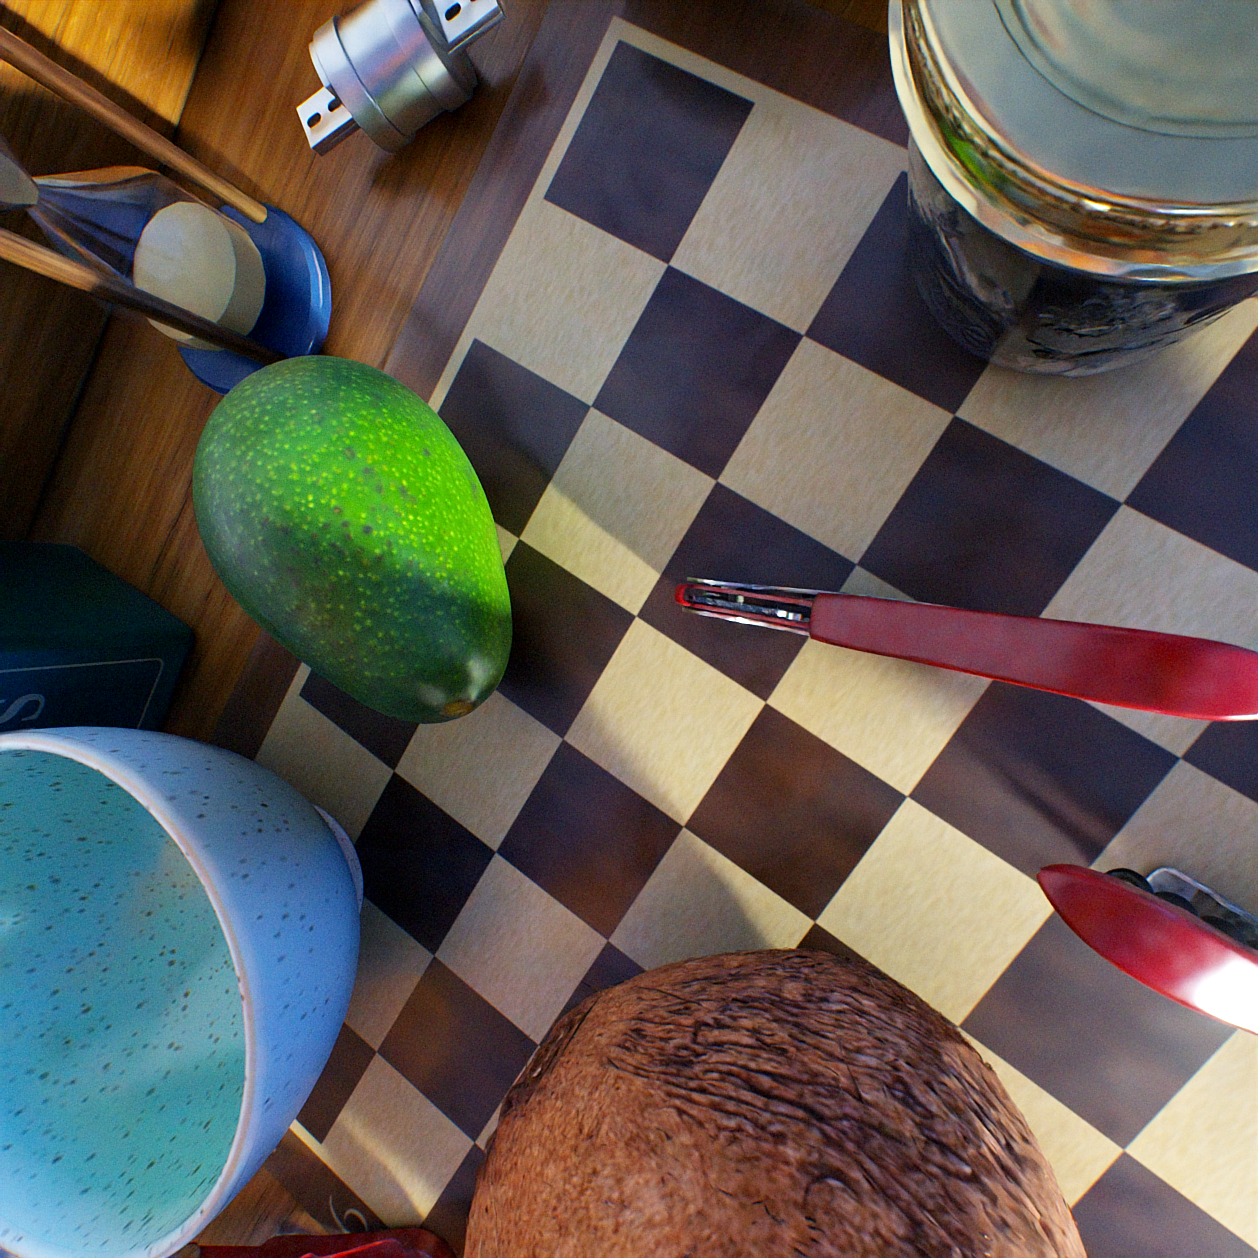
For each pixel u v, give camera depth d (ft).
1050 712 0.543
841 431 0.576
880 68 0.552
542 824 0.677
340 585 0.484
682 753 0.632
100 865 0.704
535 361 0.650
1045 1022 0.558
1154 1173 0.543
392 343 0.694
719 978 0.443
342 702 0.736
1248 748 0.508
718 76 0.588
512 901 0.692
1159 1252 0.546
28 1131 0.619
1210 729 0.514
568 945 0.677
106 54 0.672
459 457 0.562
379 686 0.521
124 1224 0.558
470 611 0.531
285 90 0.712
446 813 0.707
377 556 0.486
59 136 0.675
